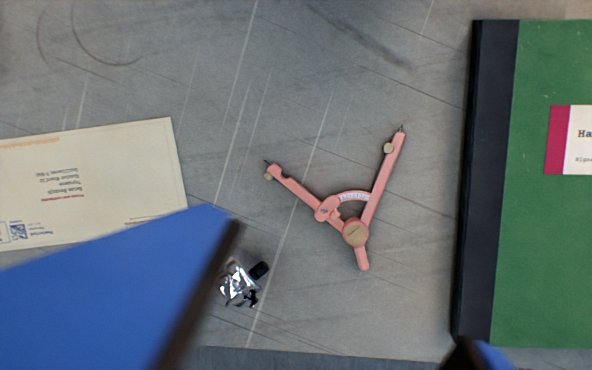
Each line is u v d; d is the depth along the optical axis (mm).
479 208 527
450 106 531
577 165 512
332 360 1475
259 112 542
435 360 596
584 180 516
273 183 558
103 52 536
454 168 545
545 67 493
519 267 539
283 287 585
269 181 558
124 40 532
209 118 546
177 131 551
